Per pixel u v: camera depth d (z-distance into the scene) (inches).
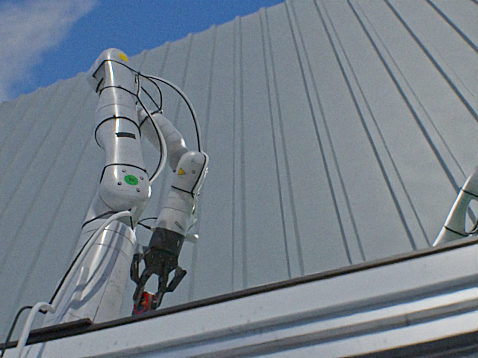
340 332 17.11
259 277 89.06
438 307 16.07
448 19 136.68
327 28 160.54
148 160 137.73
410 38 137.58
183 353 18.68
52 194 142.49
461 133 99.43
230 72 164.17
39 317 100.86
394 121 110.63
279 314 17.87
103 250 26.48
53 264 115.39
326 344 16.63
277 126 125.03
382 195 93.96
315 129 119.46
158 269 38.54
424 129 103.35
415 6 152.34
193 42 200.26
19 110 213.56
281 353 17.04
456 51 123.85
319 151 112.04
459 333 15.07
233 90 152.82
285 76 147.29
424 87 116.67
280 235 95.44
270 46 167.48
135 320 21.21
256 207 104.64
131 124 35.76
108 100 37.00
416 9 150.46
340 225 91.26
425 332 15.55
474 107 102.62
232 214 105.74
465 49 123.08
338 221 92.68
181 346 18.97
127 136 34.35
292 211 98.29
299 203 100.68
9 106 223.60
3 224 139.30
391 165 98.08
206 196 114.35
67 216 129.94
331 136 114.90
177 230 38.90
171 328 19.38
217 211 108.45
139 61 202.89
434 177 92.70
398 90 119.51
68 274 25.59
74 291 23.75
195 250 100.42
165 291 38.49
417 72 122.80
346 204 94.07
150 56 206.01
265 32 177.50
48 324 23.26
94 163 148.19
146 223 114.66
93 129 167.07
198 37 202.77
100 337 20.52
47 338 22.41
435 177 92.60
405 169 97.25
